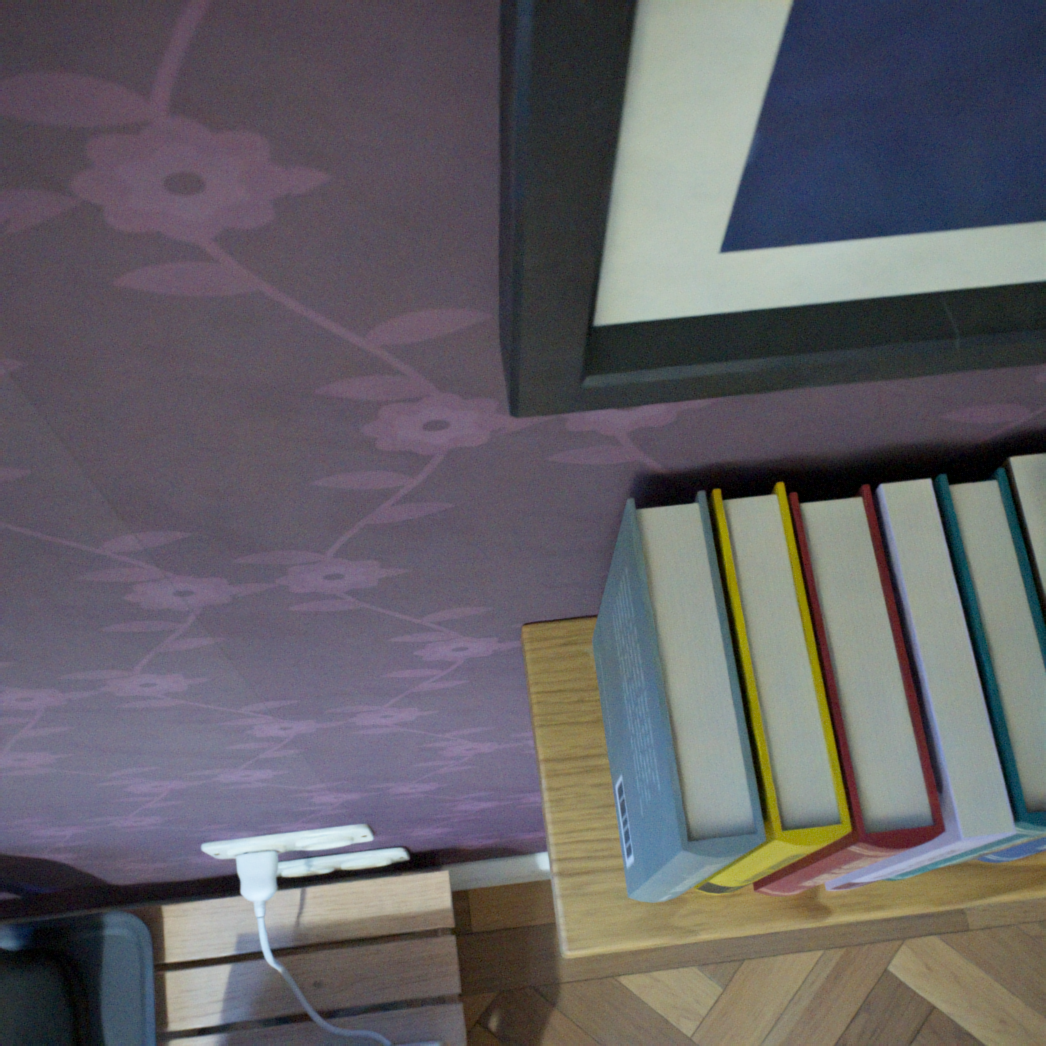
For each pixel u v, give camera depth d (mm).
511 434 409
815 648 424
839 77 245
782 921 569
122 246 289
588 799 584
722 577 442
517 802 1142
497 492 453
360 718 758
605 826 581
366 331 337
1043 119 265
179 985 1314
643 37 229
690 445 434
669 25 227
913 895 573
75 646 560
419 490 443
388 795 1024
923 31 235
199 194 274
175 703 673
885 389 411
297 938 1330
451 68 247
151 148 258
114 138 254
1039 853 580
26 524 429
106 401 356
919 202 289
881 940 1666
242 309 320
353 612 563
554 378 315
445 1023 1307
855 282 321
